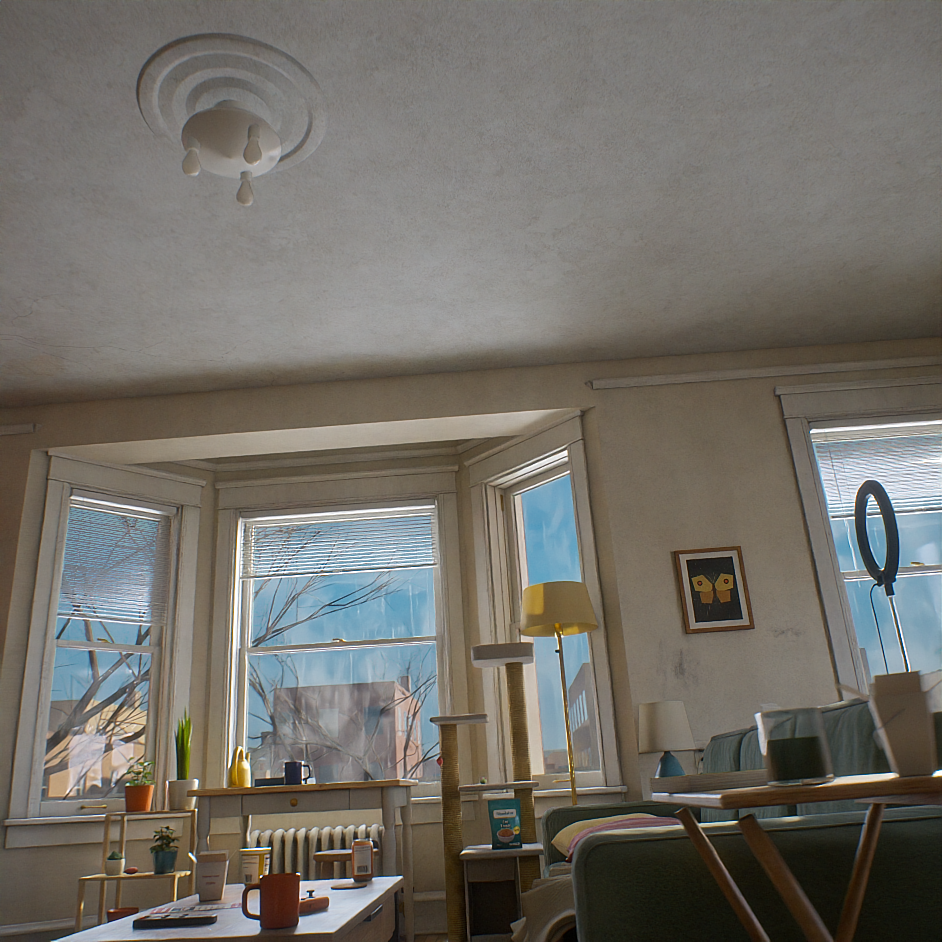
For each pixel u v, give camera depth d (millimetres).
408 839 3950
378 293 3659
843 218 3339
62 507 4349
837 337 4274
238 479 5044
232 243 3265
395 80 2561
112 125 2651
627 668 3802
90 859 3941
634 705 3741
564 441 4367
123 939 1557
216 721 4516
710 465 4134
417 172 2955
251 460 5085
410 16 2346
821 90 2689
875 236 3464
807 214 3303
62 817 3875
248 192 2625
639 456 4170
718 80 2631
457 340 4084
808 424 4235
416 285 3619
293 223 3176
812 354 4327
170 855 3623
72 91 2509
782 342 4292
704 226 3343
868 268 3689
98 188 2920
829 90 2691
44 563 4204
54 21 2275
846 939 1168
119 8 2254
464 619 4672
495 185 3045
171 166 2845
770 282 3755
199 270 3416
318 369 4273
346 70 2512
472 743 4431
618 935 1283
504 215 3209
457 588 4718
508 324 3971
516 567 4670
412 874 3909
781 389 4220
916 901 1273
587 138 2845
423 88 2598
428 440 4566
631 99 2689
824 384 4214
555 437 4422
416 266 3488
